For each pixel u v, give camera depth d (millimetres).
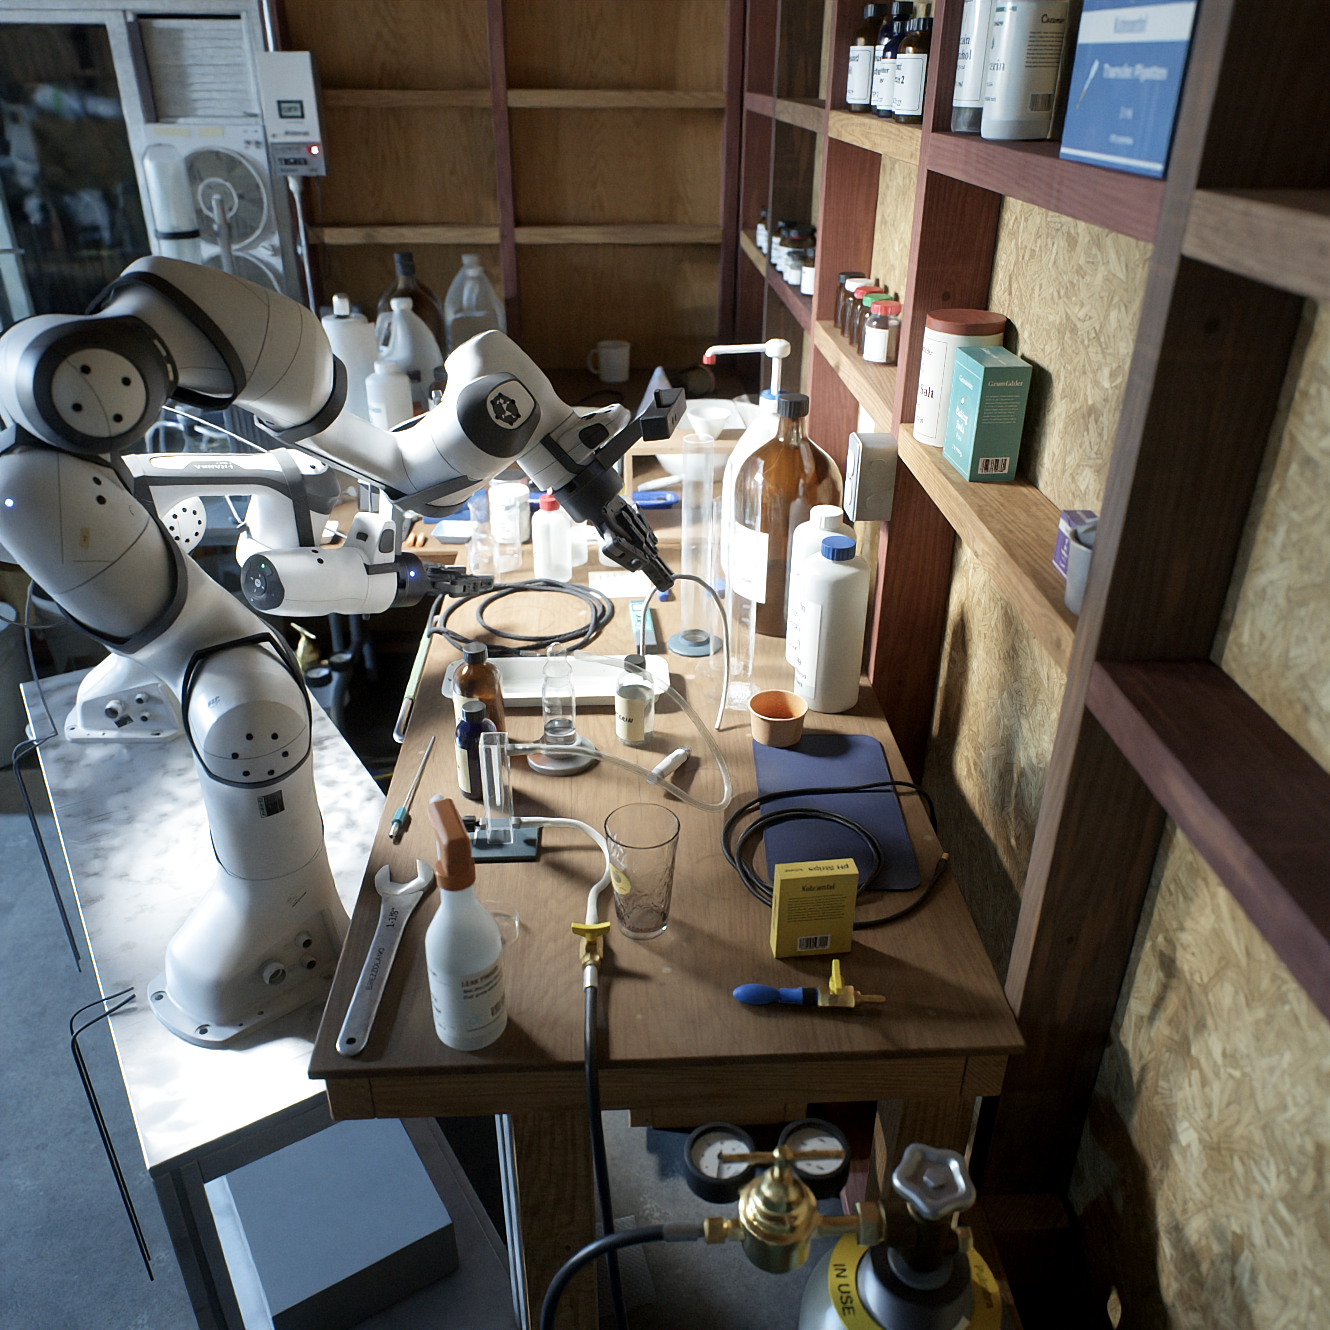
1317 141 663
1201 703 768
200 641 1084
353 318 2242
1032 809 1188
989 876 1329
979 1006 1009
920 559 1448
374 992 1011
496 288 3070
